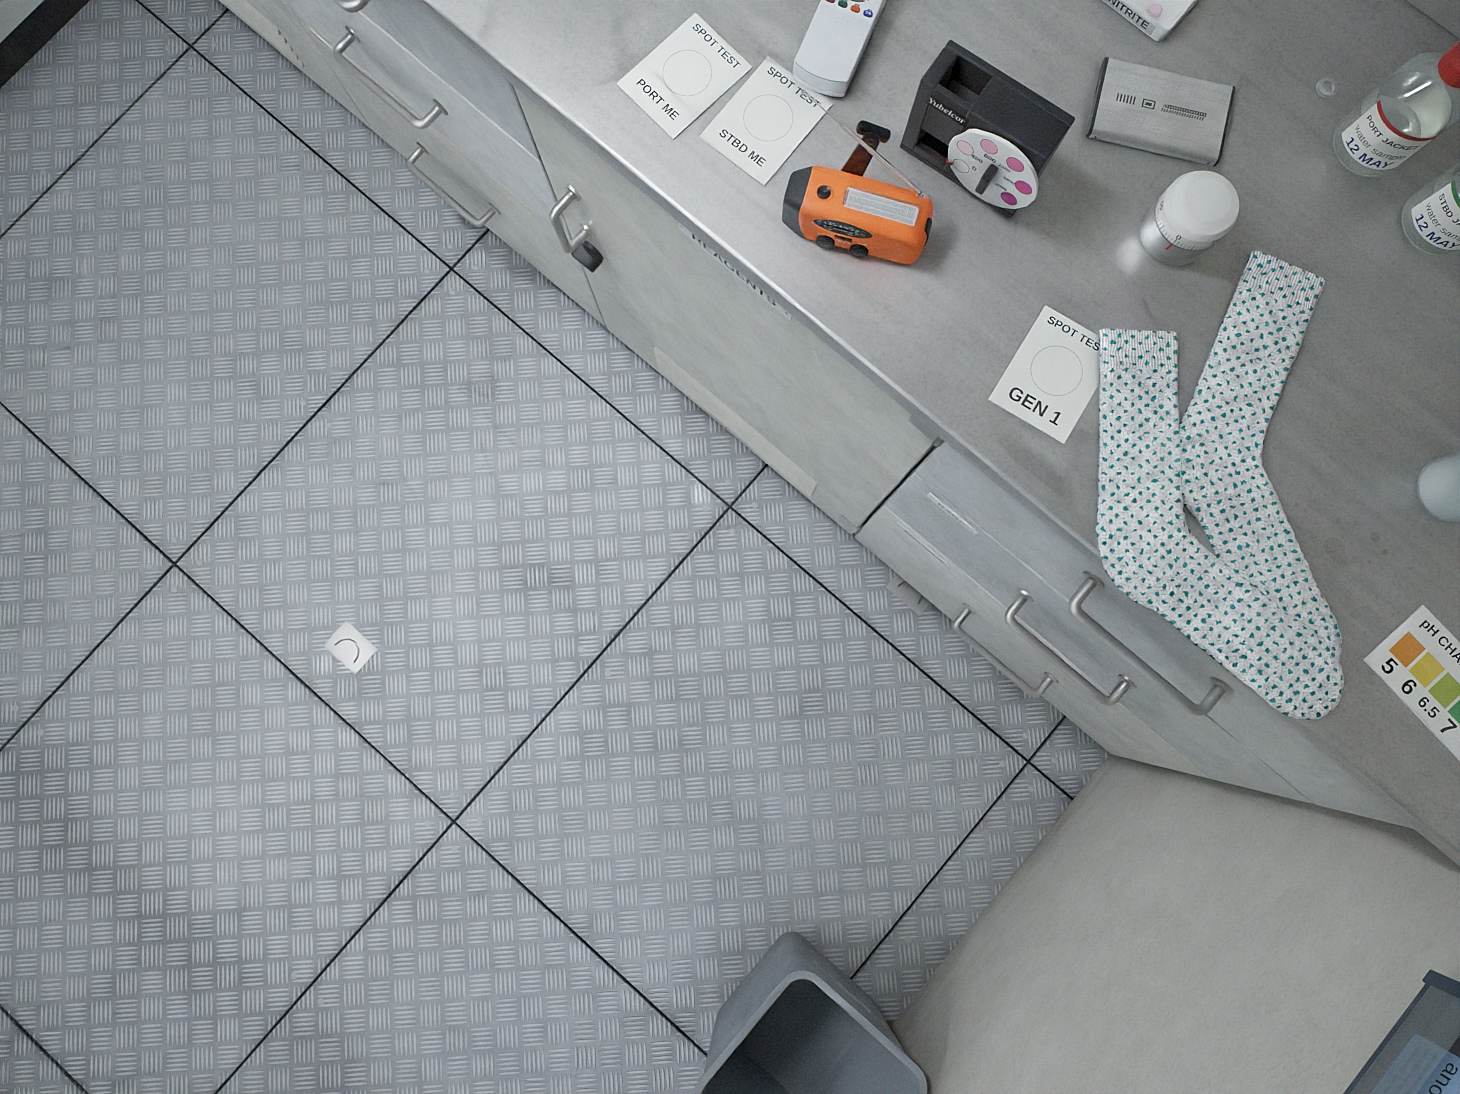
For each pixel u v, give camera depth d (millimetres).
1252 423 806
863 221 781
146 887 1647
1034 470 810
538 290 1774
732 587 1702
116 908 1643
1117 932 1225
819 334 846
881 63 857
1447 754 779
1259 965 958
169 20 1847
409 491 1729
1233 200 775
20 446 1745
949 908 1632
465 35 868
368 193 1800
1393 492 806
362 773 1668
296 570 1713
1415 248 832
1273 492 797
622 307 1447
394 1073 1607
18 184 1808
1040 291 830
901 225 780
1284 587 789
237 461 1738
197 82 1831
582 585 1705
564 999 1619
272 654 1701
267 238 1791
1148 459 801
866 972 1620
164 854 1654
